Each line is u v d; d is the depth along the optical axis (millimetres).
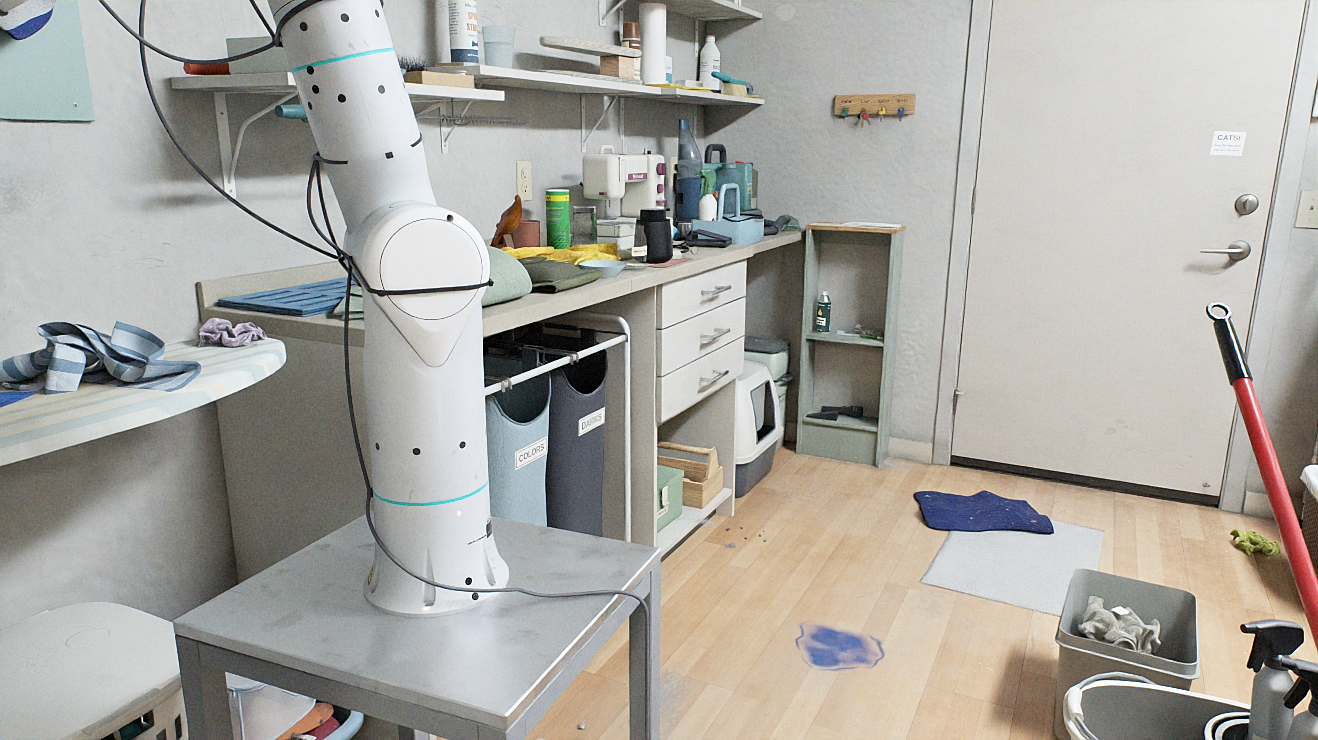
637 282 2096
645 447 2390
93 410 1117
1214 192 2880
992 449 3383
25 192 1392
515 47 2455
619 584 995
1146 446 3137
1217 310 2948
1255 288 2888
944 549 2745
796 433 3724
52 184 1426
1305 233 2793
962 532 2866
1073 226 3089
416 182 931
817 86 3383
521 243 2444
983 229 3226
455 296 862
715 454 2852
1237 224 2871
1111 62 2931
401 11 2059
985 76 3120
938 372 3411
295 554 1062
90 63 1457
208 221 1681
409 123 906
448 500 919
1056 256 3135
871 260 3434
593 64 2822
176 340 1651
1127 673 1756
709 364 2602
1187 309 2987
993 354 3305
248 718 1505
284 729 1563
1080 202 3063
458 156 2296
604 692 2028
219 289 1699
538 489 2050
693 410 2964
